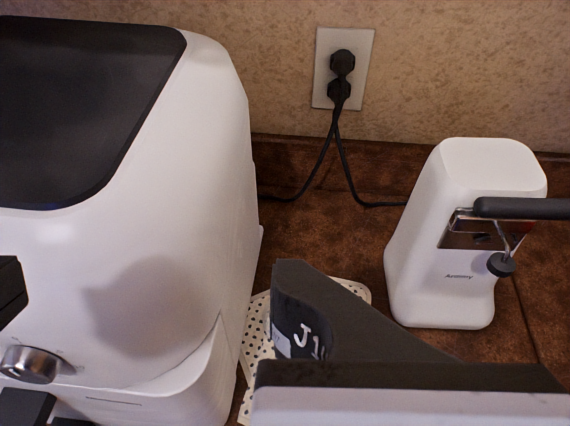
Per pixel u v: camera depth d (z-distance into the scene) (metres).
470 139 0.418
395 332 0.083
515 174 0.384
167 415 0.323
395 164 0.606
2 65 0.291
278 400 0.051
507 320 0.517
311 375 0.055
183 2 0.479
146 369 0.275
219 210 0.288
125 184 0.222
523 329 0.509
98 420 0.371
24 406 0.304
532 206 0.350
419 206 0.440
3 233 0.203
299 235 0.606
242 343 0.495
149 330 0.244
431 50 0.490
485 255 0.431
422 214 0.429
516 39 0.470
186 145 0.260
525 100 0.528
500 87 0.517
